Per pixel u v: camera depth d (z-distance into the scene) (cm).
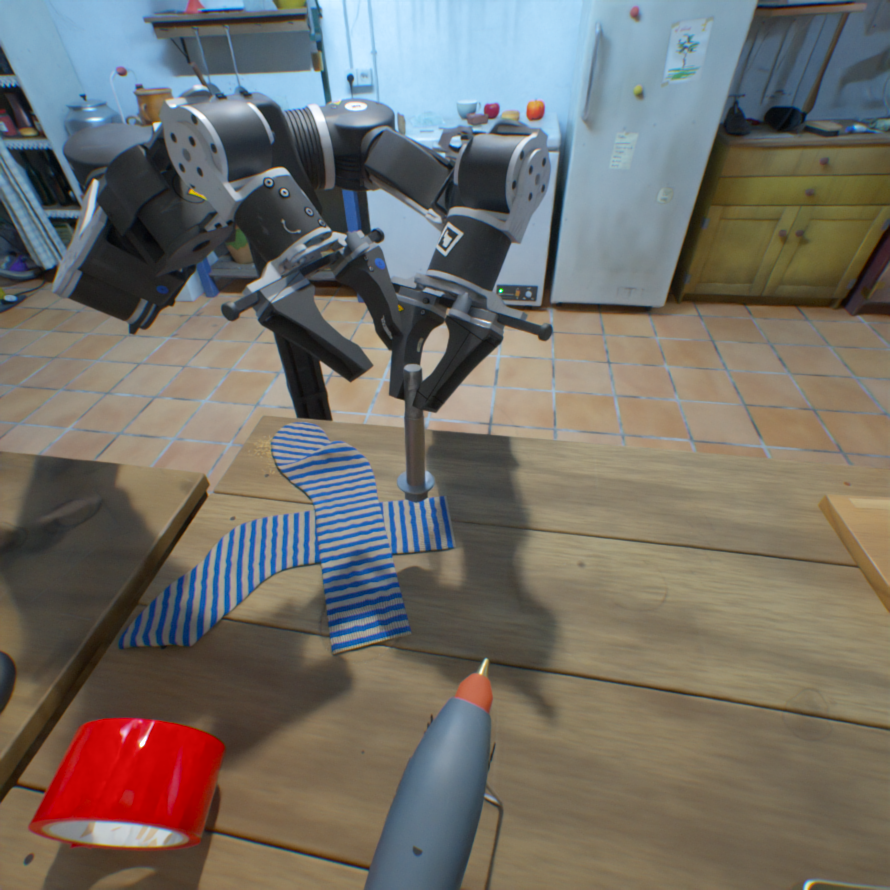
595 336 248.4
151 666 43.3
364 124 63.1
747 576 47.0
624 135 207.6
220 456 194.5
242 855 33.3
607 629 43.8
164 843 32.9
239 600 47.6
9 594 49.7
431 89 260.5
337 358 38.8
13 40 252.4
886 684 39.4
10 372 250.8
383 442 64.3
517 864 32.2
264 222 35.2
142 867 33.1
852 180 218.0
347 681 41.6
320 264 38.5
